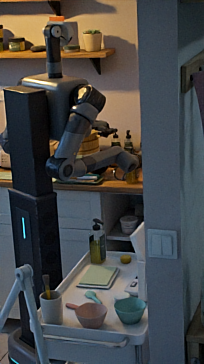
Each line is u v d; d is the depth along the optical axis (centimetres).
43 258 304.5
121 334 220.1
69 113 292.7
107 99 378.1
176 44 176.6
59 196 352.2
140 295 241.4
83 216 352.2
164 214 191.4
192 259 208.2
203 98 184.7
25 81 304.8
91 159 296.0
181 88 182.1
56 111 291.7
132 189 336.6
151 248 194.7
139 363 222.6
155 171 188.4
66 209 354.0
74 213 353.3
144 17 177.1
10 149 304.3
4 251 373.0
